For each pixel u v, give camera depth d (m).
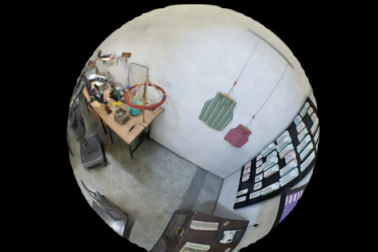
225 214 1.211
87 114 1.697
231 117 1.151
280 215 0.191
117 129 1.046
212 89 1.106
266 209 0.629
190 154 1.959
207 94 1.165
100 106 1.109
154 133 1.986
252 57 0.714
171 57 1.007
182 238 0.469
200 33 0.726
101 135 1.659
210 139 1.559
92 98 1.039
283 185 0.588
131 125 1.158
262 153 1.184
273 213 0.484
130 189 1.356
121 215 0.796
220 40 0.723
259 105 0.991
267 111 0.983
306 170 0.353
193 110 1.366
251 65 0.774
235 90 1.013
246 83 0.916
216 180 2.030
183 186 1.749
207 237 0.513
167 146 2.080
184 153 2.009
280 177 0.723
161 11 0.477
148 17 0.561
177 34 0.788
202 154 1.834
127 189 1.331
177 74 1.129
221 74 0.965
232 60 0.825
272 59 0.608
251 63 0.761
